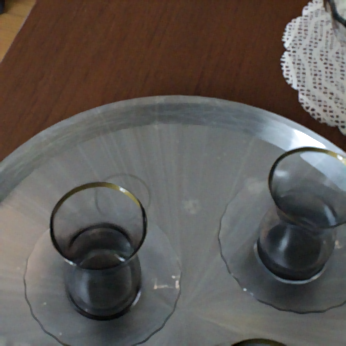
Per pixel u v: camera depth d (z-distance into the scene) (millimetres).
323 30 685
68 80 658
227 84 652
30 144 589
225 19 699
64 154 606
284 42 680
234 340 509
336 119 626
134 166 597
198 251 550
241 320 518
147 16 704
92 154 605
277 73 658
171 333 513
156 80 656
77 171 595
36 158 595
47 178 592
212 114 615
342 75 653
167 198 579
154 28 694
